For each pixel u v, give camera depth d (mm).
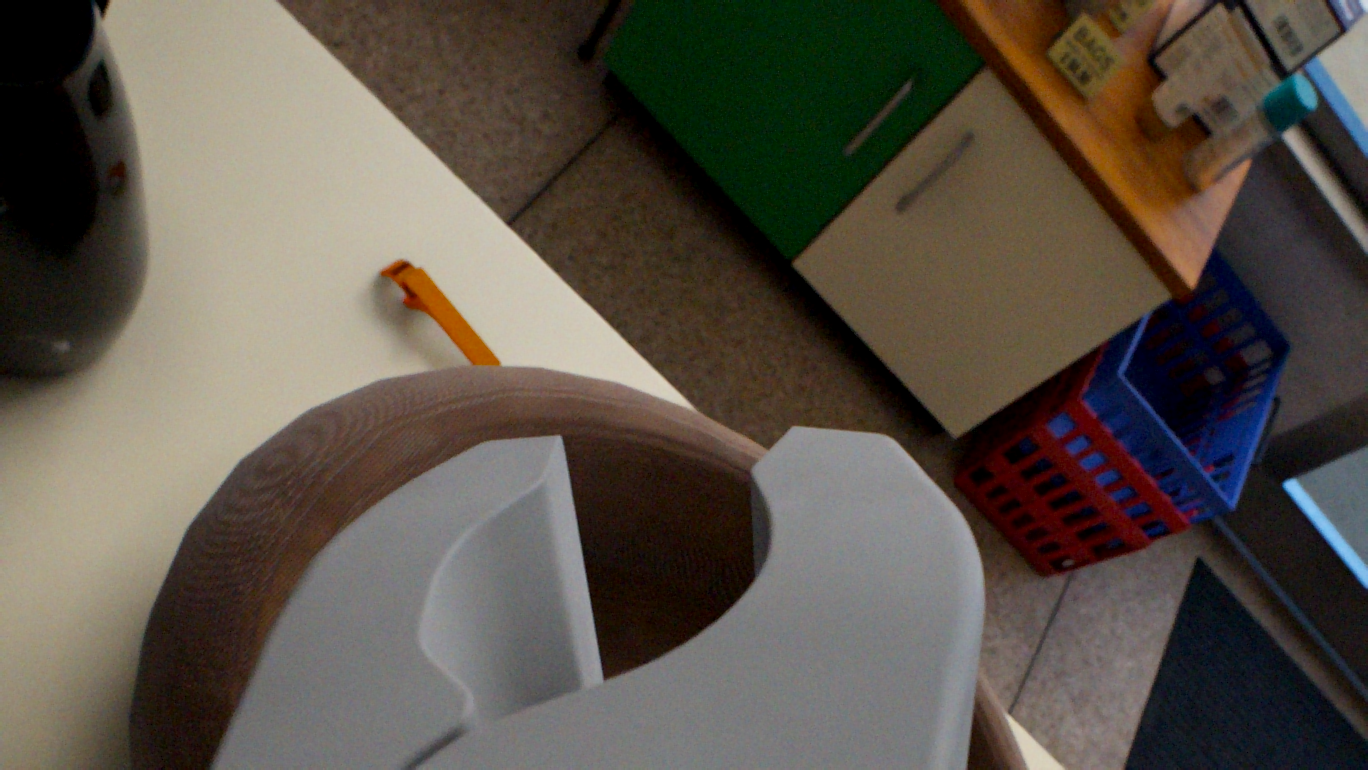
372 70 1403
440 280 549
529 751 103
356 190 535
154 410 466
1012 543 1855
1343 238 1647
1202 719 2035
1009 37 1276
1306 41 1343
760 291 1678
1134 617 1999
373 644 116
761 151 1502
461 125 1456
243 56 518
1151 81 1424
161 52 498
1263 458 2038
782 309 1694
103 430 453
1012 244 1445
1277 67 1375
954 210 1445
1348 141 1613
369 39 1410
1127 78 1395
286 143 521
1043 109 1290
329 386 508
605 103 1592
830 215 1530
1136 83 1404
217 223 496
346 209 530
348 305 521
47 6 380
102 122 355
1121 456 1615
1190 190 1420
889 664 110
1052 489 1734
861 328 1649
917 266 1530
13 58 408
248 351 492
